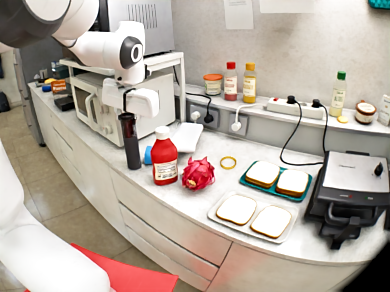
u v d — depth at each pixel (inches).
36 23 5.50
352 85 20.27
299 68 27.97
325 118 21.11
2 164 5.39
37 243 5.59
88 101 34.19
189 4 42.96
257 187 19.12
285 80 30.29
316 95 25.90
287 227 11.84
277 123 26.26
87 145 35.21
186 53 46.27
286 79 30.12
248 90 32.26
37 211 49.10
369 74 17.40
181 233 20.76
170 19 37.06
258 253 11.78
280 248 9.75
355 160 12.11
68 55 40.27
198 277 19.99
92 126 34.92
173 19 47.15
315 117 22.13
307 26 25.66
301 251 8.01
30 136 103.60
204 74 43.61
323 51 24.12
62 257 5.24
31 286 3.15
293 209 13.75
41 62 91.23
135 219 30.27
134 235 33.60
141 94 23.95
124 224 35.70
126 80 24.00
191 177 21.14
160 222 23.98
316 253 6.60
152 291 10.26
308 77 26.84
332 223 7.29
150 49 34.51
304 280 5.82
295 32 27.55
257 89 34.81
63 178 69.50
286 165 21.82
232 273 14.35
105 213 43.90
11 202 4.99
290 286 6.89
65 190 62.40
